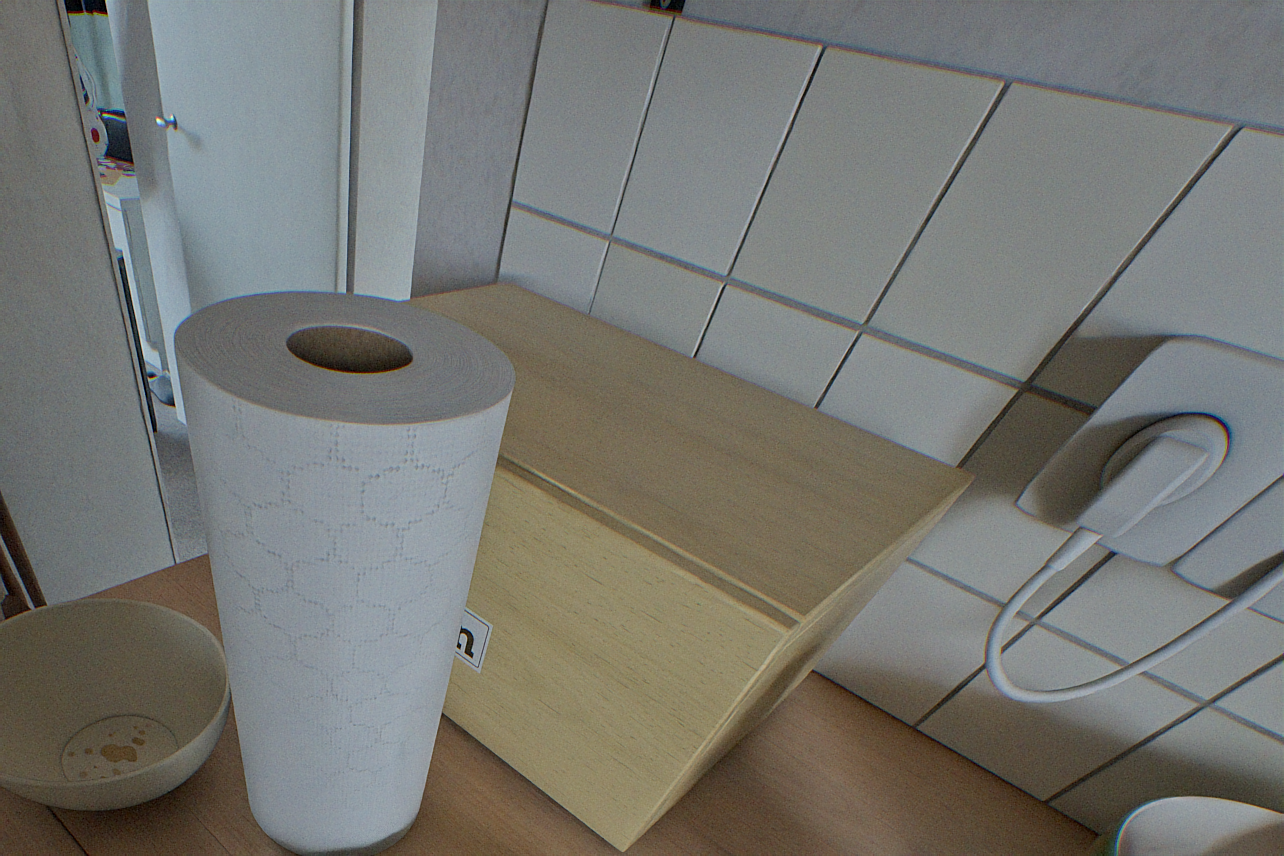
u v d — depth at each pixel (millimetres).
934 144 328
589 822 379
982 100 311
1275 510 292
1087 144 297
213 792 378
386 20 1305
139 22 1668
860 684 492
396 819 346
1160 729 388
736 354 436
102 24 2594
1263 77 264
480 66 460
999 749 450
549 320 426
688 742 298
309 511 188
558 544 291
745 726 384
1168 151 284
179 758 306
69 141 1109
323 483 181
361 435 170
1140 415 304
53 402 1350
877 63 327
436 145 510
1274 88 264
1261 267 283
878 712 491
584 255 470
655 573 265
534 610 322
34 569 1553
